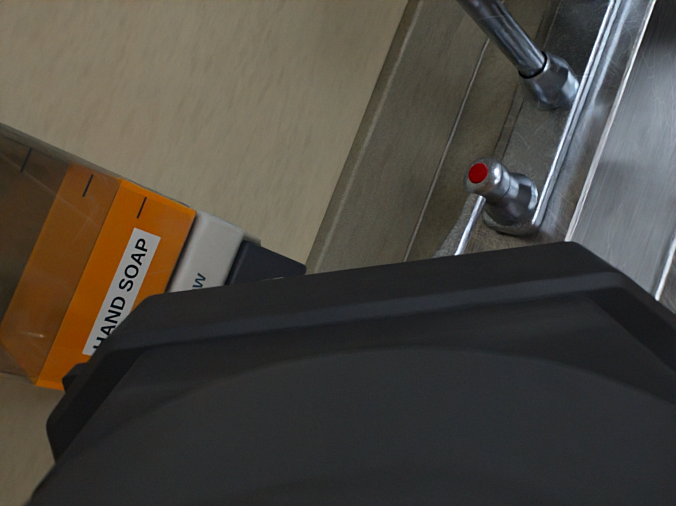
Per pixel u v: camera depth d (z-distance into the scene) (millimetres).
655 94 532
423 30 552
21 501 412
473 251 542
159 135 426
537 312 99
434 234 580
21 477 409
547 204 504
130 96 408
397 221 578
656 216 572
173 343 106
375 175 547
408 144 568
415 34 546
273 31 471
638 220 552
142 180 425
